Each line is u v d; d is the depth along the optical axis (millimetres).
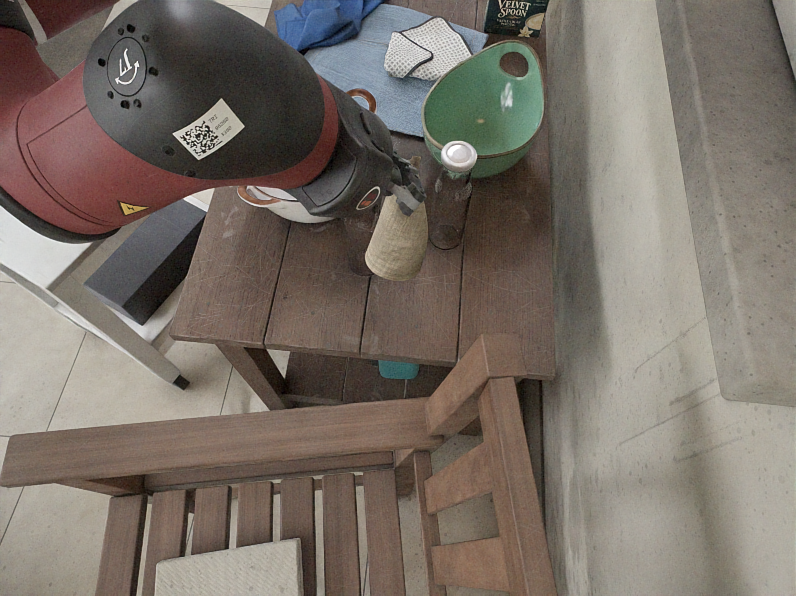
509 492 404
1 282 1450
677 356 591
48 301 1168
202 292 791
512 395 436
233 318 772
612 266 813
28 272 820
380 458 860
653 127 714
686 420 560
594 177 943
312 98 308
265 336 767
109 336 985
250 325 768
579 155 1051
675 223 625
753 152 426
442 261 816
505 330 766
